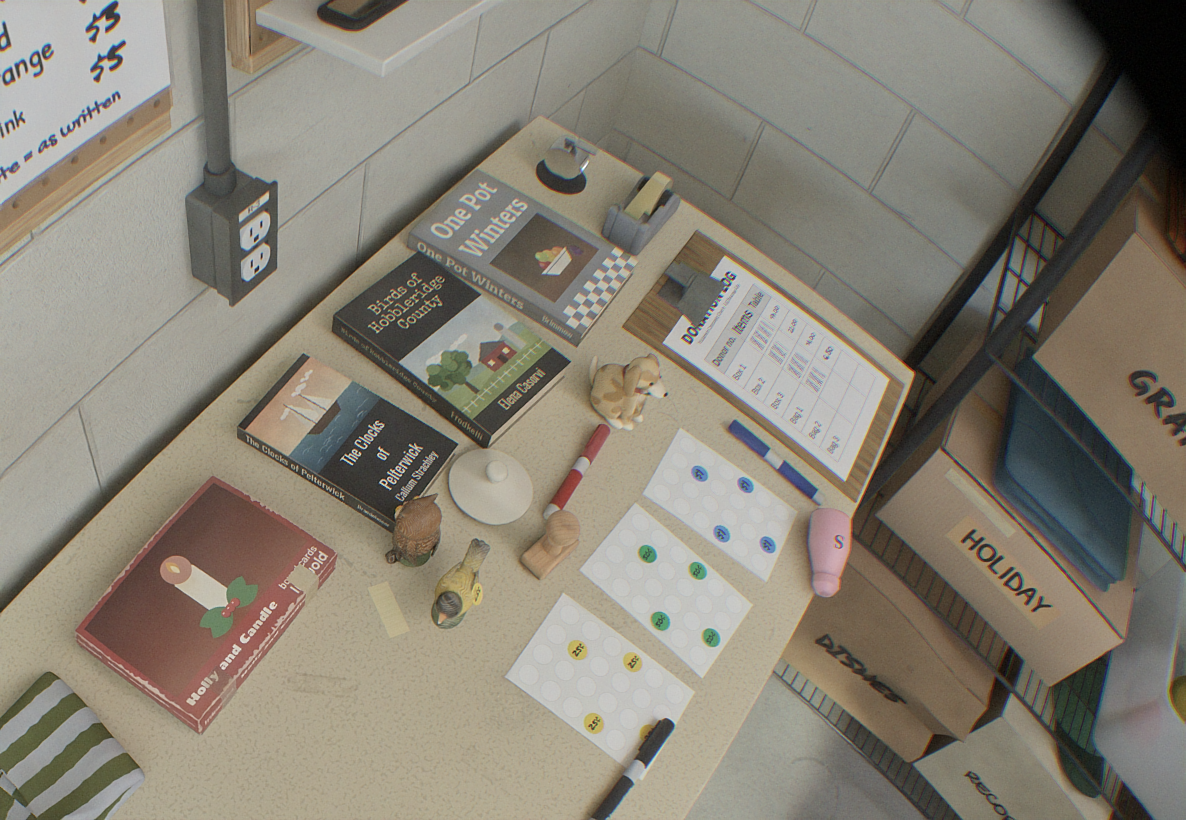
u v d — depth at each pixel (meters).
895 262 1.227
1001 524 1.040
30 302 0.677
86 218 0.657
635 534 0.893
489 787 0.827
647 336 0.965
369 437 0.913
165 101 0.595
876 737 1.723
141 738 0.853
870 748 1.716
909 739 1.514
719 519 0.895
